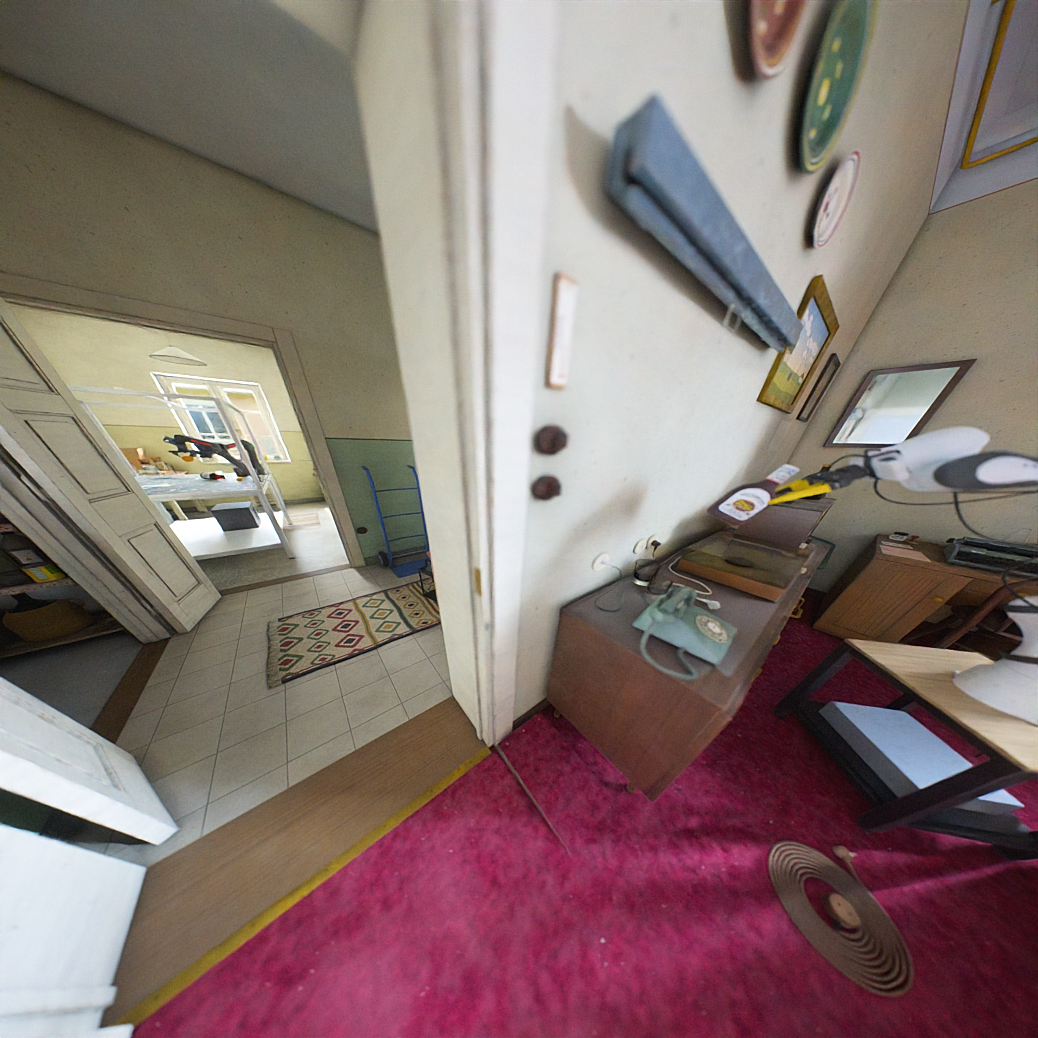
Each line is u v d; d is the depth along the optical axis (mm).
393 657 1453
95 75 938
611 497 758
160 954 606
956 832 758
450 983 584
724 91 422
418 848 776
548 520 635
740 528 1266
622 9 305
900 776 823
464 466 489
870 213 947
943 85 848
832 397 1781
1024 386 1325
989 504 1487
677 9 337
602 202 386
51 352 2874
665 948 632
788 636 1702
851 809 887
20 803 717
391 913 668
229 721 1105
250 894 689
